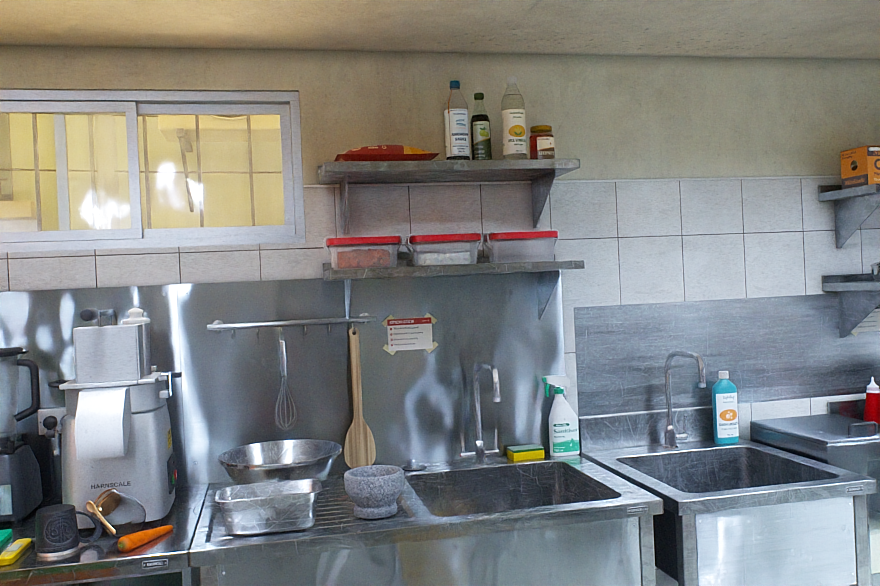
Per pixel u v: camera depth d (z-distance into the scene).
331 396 2.659
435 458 2.733
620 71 2.891
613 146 2.885
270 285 2.618
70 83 2.503
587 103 2.864
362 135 2.695
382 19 2.383
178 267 2.568
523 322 2.800
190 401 2.565
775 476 2.673
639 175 2.906
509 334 2.789
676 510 2.182
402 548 2.034
